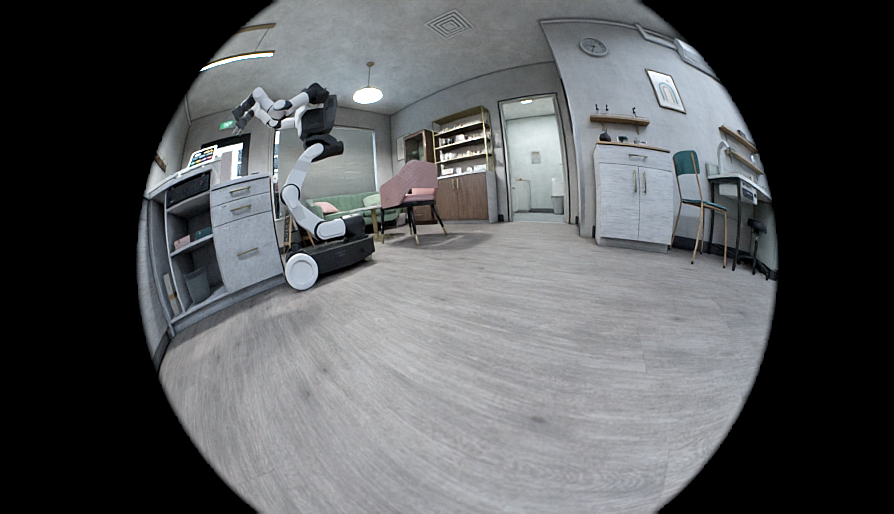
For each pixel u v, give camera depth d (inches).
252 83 28.39
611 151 38.45
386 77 83.34
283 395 10.33
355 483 5.16
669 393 6.63
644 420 6.09
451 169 125.14
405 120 137.12
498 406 11.48
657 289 21.61
